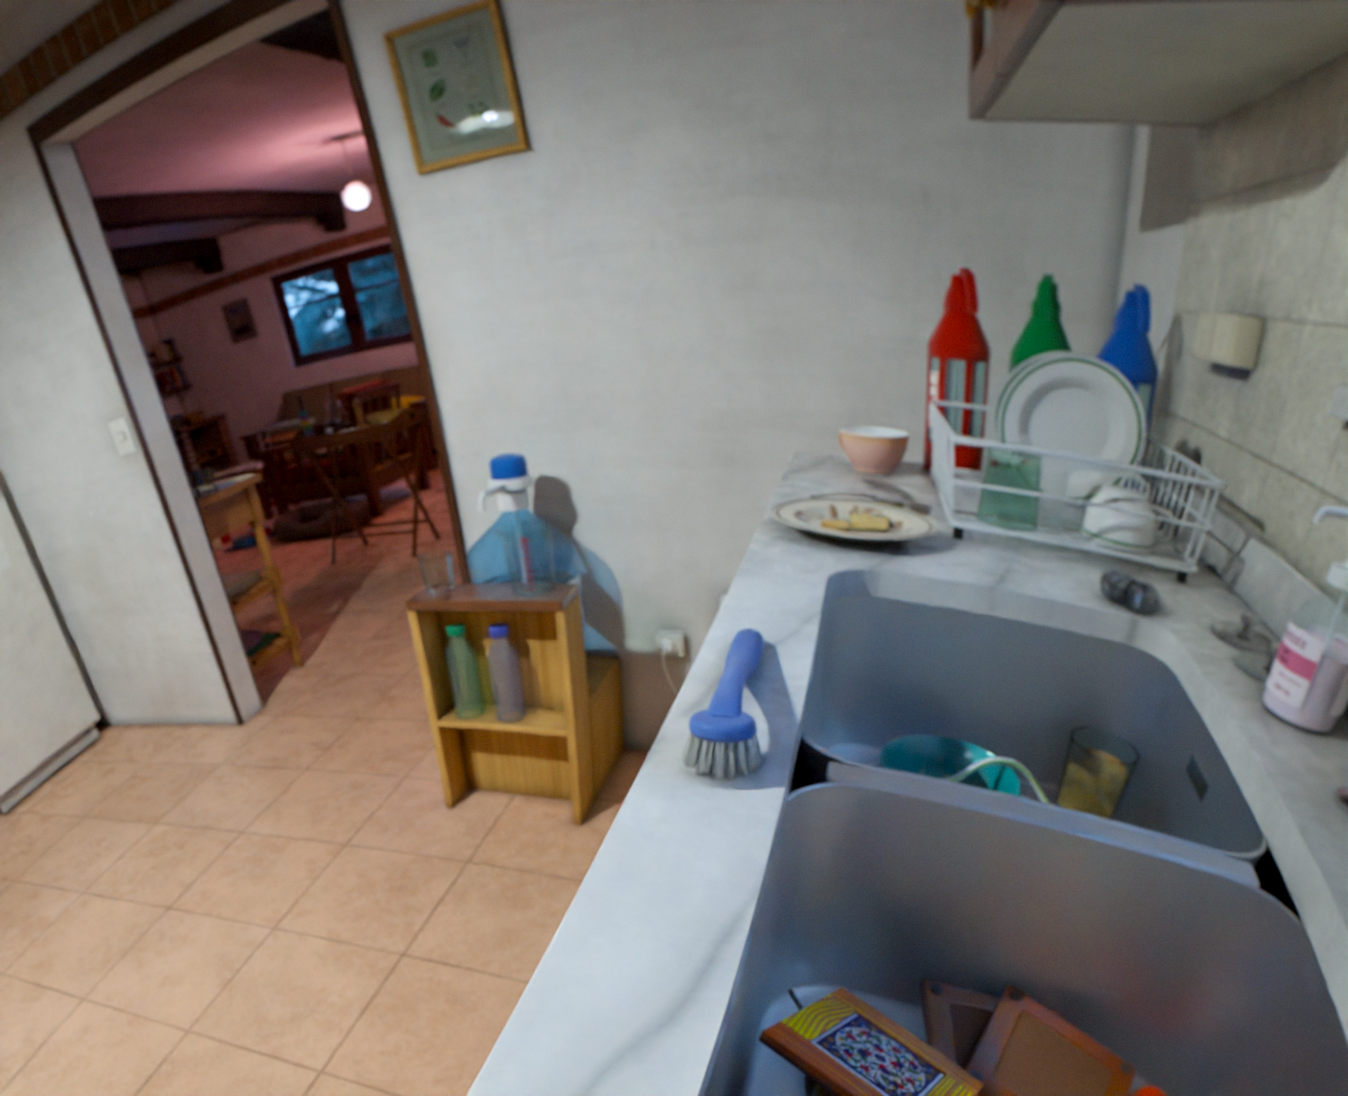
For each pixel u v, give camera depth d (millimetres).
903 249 867
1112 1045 450
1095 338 777
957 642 636
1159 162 454
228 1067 1684
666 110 870
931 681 681
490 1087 343
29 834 2698
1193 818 442
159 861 2316
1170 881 357
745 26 679
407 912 1871
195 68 1148
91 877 2364
